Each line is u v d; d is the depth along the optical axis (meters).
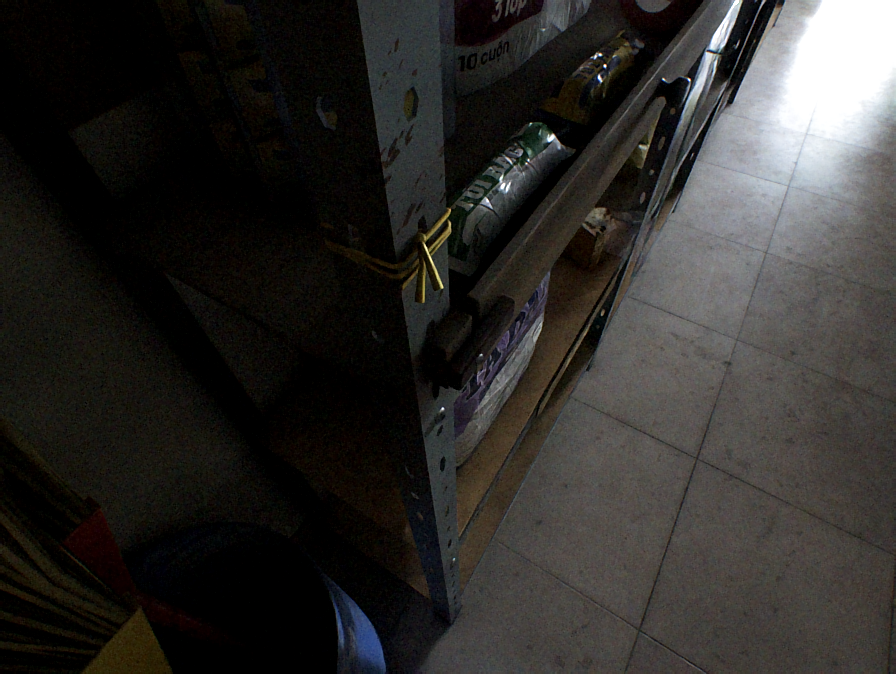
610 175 0.443
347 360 0.333
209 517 0.774
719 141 2.142
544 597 1.066
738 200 1.890
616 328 1.517
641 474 1.231
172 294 0.541
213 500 0.765
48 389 0.472
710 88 1.411
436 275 0.197
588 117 0.461
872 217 1.817
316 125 0.168
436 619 1.044
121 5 0.394
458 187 0.449
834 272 1.648
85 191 0.423
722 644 1.008
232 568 0.797
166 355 0.575
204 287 0.377
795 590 1.067
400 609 1.056
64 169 0.403
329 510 1.089
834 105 2.313
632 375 1.411
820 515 1.163
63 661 0.388
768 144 2.122
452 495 0.489
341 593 0.740
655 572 1.093
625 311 1.558
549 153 0.407
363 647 0.733
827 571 1.089
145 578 0.666
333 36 0.138
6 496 0.290
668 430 1.304
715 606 1.051
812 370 1.412
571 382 1.282
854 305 1.559
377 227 0.190
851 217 1.819
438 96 0.176
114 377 0.528
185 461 0.676
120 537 0.631
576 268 0.975
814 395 1.362
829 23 2.884
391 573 1.100
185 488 0.698
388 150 0.163
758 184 1.950
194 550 0.694
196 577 0.754
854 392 1.365
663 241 1.755
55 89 0.379
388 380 0.291
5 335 0.421
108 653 0.398
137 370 0.549
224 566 0.778
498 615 1.047
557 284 0.949
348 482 0.714
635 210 1.024
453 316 0.269
